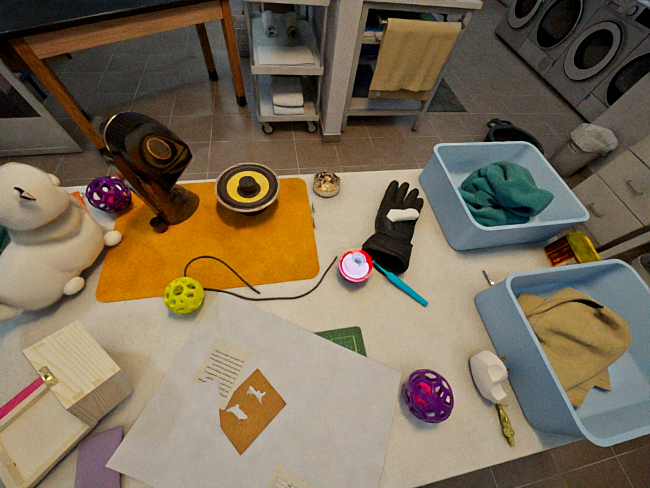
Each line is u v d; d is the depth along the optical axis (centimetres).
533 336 47.4
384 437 46.9
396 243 61.3
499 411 50.3
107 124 42.4
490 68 301.9
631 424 43.4
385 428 47.6
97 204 58.8
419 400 47.4
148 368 48.9
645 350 56.2
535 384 48.0
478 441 48.2
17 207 40.3
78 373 37.1
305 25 197.6
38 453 40.2
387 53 154.6
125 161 46.6
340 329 55.9
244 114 213.1
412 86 175.7
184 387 47.8
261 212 68.9
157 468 41.8
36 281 46.2
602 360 51.6
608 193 163.0
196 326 53.5
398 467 45.1
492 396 48.9
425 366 54.1
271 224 67.7
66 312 52.3
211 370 49.5
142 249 60.6
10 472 38.0
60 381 35.8
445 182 68.9
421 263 66.6
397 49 153.0
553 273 56.7
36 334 49.7
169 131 51.4
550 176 73.2
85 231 52.0
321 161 194.2
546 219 75.4
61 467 40.7
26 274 45.2
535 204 61.6
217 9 158.5
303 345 53.5
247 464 43.1
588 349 52.6
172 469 42.0
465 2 145.2
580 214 66.5
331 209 72.5
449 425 49.1
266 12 183.4
